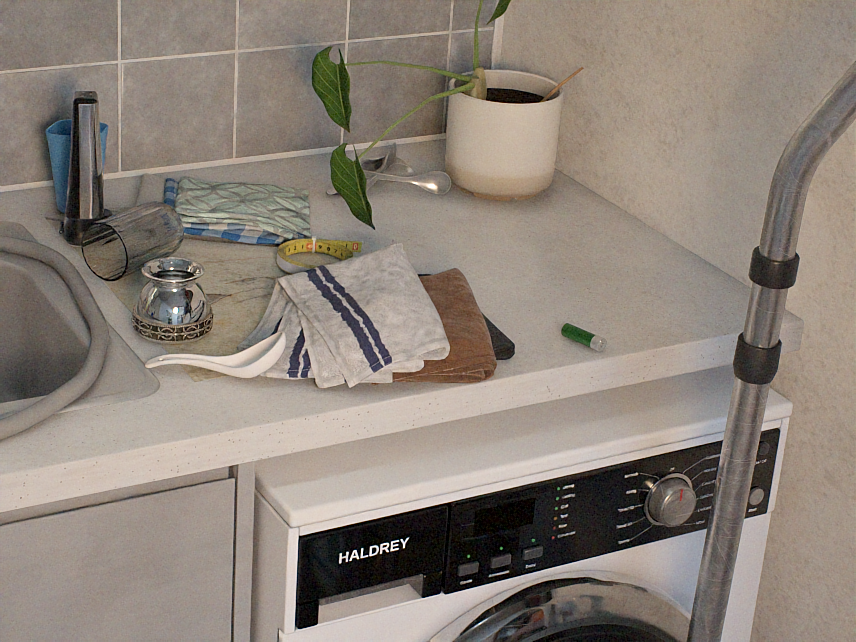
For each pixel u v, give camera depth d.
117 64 2.185
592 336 1.878
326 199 2.220
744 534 2.017
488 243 2.126
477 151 2.220
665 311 1.982
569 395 1.861
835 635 2.023
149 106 2.228
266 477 1.742
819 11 1.893
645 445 1.875
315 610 1.748
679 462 1.912
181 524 1.712
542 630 1.855
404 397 1.758
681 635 1.966
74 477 1.611
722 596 1.723
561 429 1.870
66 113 2.178
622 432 1.873
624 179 2.248
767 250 1.573
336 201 2.216
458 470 1.778
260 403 1.725
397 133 2.419
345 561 1.741
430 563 1.796
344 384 1.773
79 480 1.614
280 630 1.752
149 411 1.696
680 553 1.978
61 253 2.017
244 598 1.785
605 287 2.031
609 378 1.879
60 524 1.647
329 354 1.764
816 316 1.970
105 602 1.705
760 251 1.581
